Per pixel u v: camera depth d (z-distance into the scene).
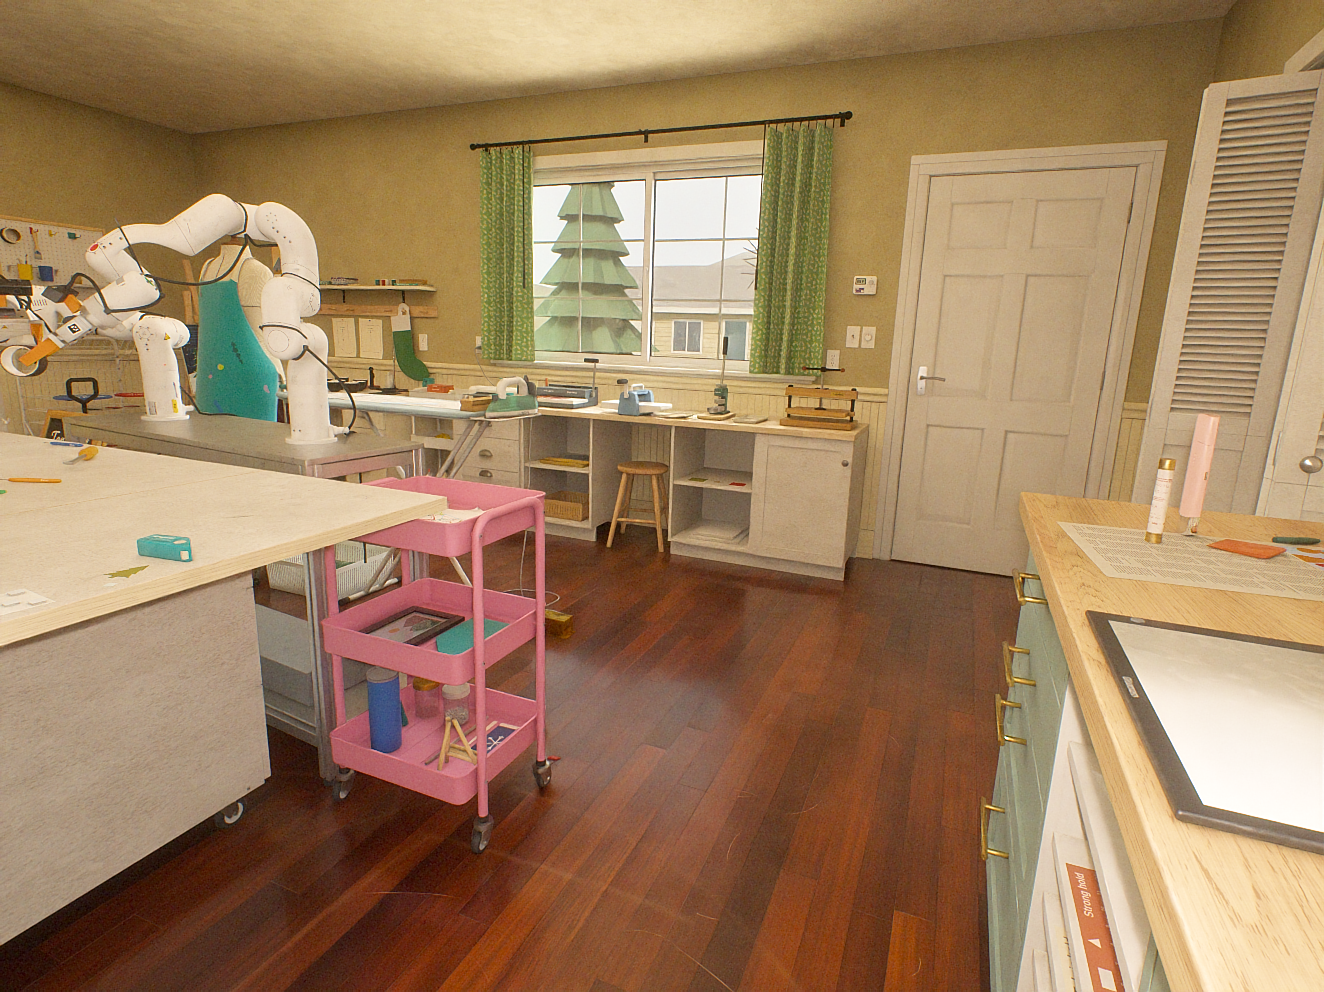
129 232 1.597
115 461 1.575
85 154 4.800
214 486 1.369
